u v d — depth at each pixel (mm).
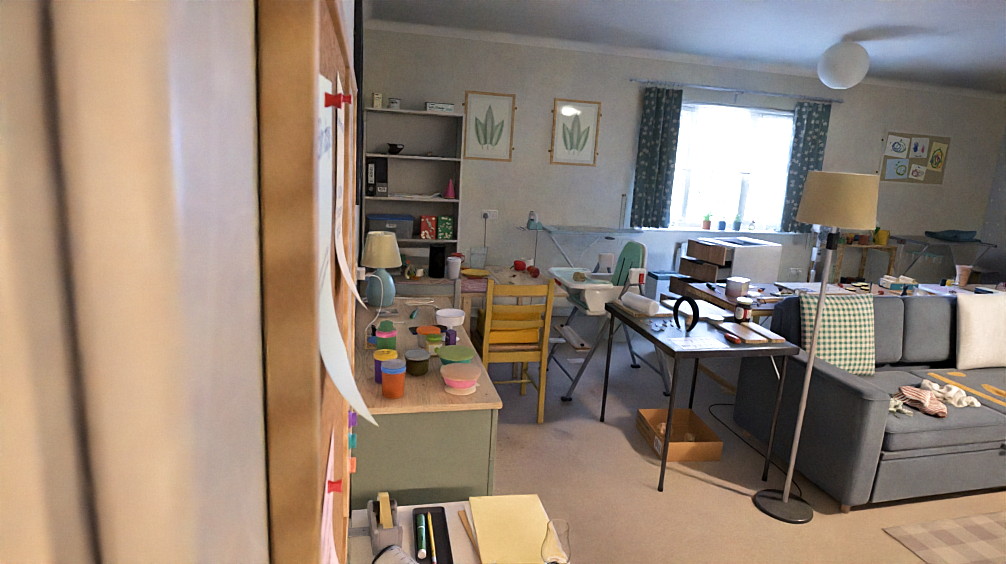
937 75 5450
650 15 3937
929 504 2747
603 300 3662
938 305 3351
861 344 3067
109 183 71
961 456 2682
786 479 2639
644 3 3636
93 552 81
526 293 3155
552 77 5092
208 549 91
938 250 6518
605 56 5162
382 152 4863
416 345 2193
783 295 3623
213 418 94
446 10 4173
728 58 5367
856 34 4052
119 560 81
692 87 5414
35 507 69
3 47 60
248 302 122
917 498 2794
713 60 5387
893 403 2713
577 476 2831
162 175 73
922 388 2902
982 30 3663
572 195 5364
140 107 70
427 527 1243
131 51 68
